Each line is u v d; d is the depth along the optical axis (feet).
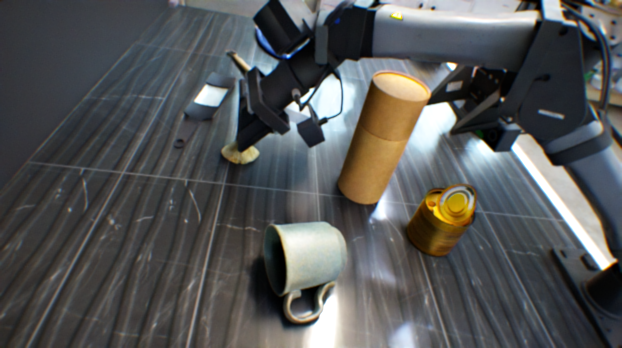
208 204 1.646
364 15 1.302
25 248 1.309
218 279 1.370
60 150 1.722
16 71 1.480
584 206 7.185
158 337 1.169
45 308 1.165
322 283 1.343
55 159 1.671
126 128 1.942
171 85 2.364
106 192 1.583
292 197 1.786
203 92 2.354
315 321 1.317
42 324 1.127
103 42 2.218
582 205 7.198
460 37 1.190
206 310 1.269
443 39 1.216
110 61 2.348
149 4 2.926
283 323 1.288
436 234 1.568
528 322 1.490
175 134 1.984
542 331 1.469
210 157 1.895
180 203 1.618
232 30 3.291
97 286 1.256
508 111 1.205
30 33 1.537
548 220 2.046
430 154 2.334
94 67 2.144
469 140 2.578
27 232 1.359
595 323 1.526
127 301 1.238
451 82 1.729
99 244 1.382
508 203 2.095
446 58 1.257
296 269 1.222
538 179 2.380
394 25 1.258
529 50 1.074
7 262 1.255
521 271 1.703
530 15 1.122
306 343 1.249
